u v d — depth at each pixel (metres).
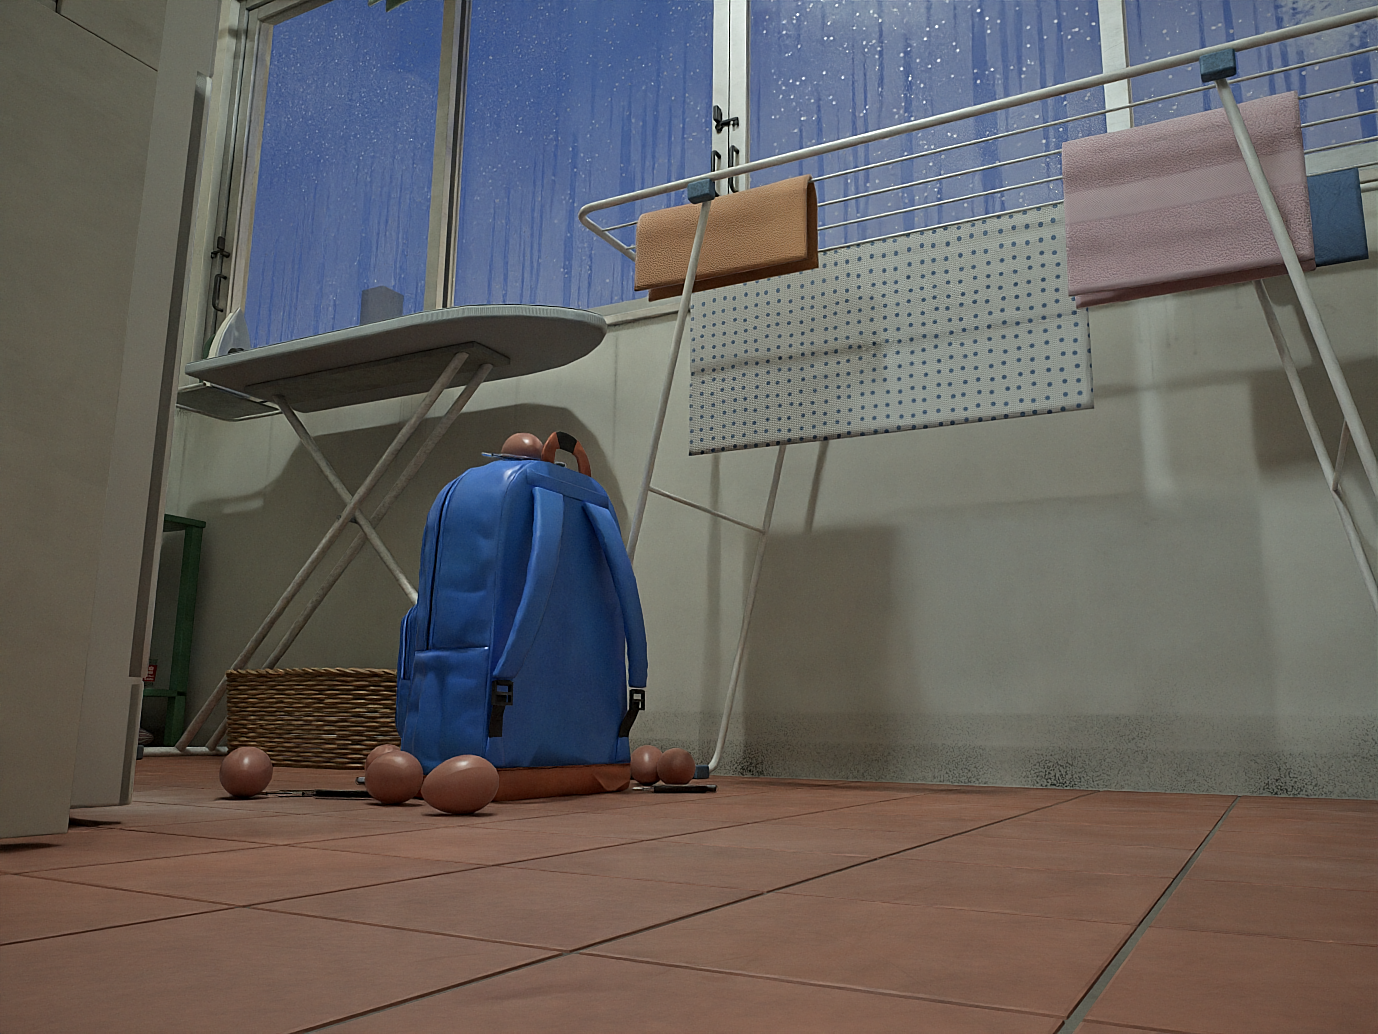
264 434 2.864
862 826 1.040
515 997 0.372
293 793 1.284
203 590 2.873
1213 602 1.712
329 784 1.575
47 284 0.802
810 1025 0.343
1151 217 1.471
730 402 1.948
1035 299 1.715
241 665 2.377
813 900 0.591
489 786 1.095
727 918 0.532
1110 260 1.485
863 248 1.876
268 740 2.137
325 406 2.669
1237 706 1.671
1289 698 1.639
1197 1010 0.367
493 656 1.309
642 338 2.332
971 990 0.392
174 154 1.046
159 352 1.015
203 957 0.425
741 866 0.731
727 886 0.639
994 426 1.931
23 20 0.800
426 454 2.333
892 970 0.423
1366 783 1.573
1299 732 1.625
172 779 1.628
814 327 1.896
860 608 1.991
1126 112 1.959
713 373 1.977
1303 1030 0.343
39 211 0.800
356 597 2.602
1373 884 0.680
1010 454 1.908
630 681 1.533
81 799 0.916
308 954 0.434
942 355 1.775
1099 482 1.828
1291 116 1.406
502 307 2.072
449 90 2.820
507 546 1.355
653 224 1.771
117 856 0.725
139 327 0.999
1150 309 1.837
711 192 1.655
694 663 2.135
